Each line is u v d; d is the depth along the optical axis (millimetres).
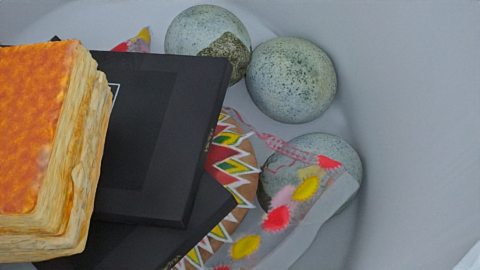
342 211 603
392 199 510
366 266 503
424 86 475
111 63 553
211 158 542
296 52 575
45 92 480
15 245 485
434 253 342
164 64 544
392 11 499
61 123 473
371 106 562
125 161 524
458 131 415
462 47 424
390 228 489
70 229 476
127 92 542
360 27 541
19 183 463
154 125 529
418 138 481
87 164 489
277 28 624
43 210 459
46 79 483
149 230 513
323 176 549
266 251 598
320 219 574
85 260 514
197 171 513
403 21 490
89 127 495
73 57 483
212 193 513
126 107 538
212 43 573
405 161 500
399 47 503
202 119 523
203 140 518
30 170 463
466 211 341
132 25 629
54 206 467
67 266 515
